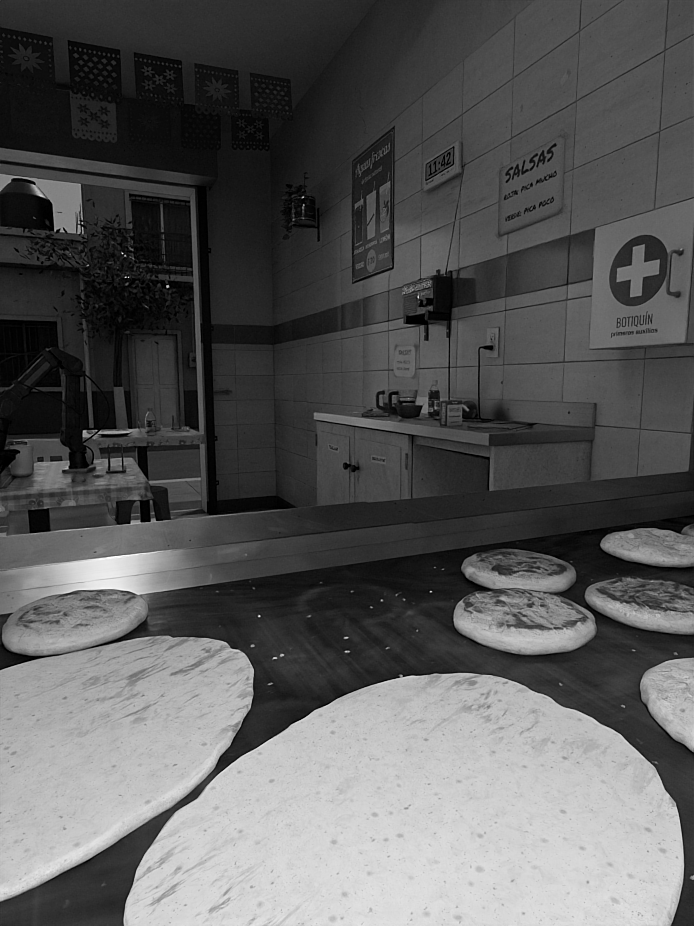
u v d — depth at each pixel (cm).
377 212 305.6
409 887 19.2
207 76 334.9
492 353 226.6
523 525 63.3
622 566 54.1
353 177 329.5
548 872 19.7
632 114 165.4
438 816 22.3
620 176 170.3
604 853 20.4
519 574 47.3
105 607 40.6
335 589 48.3
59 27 316.9
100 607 40.3
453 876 19.6
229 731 27.9
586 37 178.3
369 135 311.3
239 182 458.5
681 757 26.6
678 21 151.6
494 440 168.1
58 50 338.7
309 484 425.7
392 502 67.0
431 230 261.6
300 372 429.0
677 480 81.1
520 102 205.8
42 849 20.7
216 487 472.3
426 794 23.5
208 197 450.3
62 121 378.4
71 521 272.4
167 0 294.9
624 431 174.3
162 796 23.3
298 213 368.4
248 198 462.8
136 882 19.6
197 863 20.2
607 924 17.7
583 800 23.1
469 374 242.2
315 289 392.5
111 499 183.4
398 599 46.1
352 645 38.0
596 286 165.3
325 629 40.5
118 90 318.6
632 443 172.0
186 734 27.6
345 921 17.9
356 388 343.0
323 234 374.4
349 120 332.1
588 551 58.9
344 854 20.5
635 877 19.4
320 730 28.0
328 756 26.0
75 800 23.1
